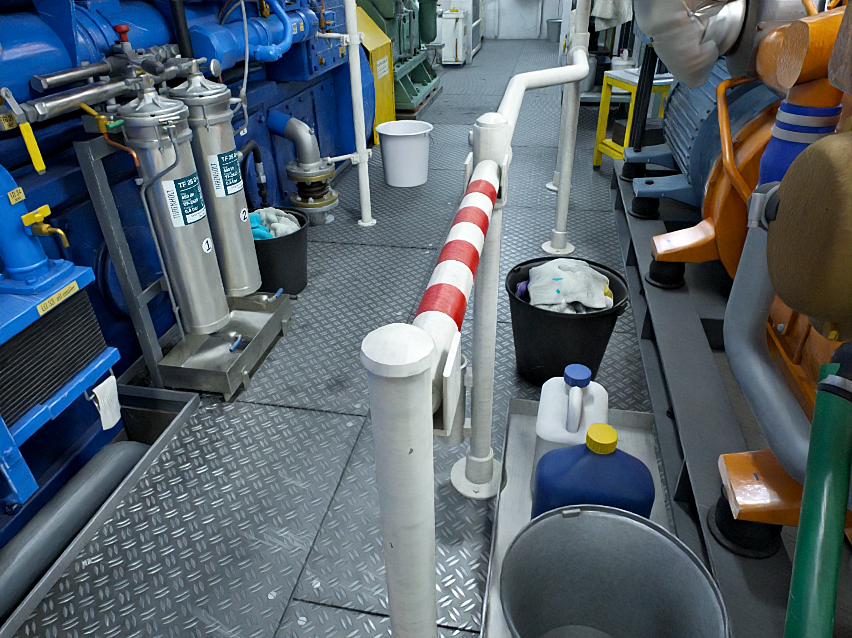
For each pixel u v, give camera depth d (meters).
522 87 1.366
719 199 1.489
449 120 4.026
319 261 2.193
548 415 1.138
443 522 1.169
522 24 7.689
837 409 0.667
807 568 0.622
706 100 1.926
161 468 1.312
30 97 1.127
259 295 1.674
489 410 1.148
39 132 1.273
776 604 0.850
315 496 1.233
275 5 1.737
